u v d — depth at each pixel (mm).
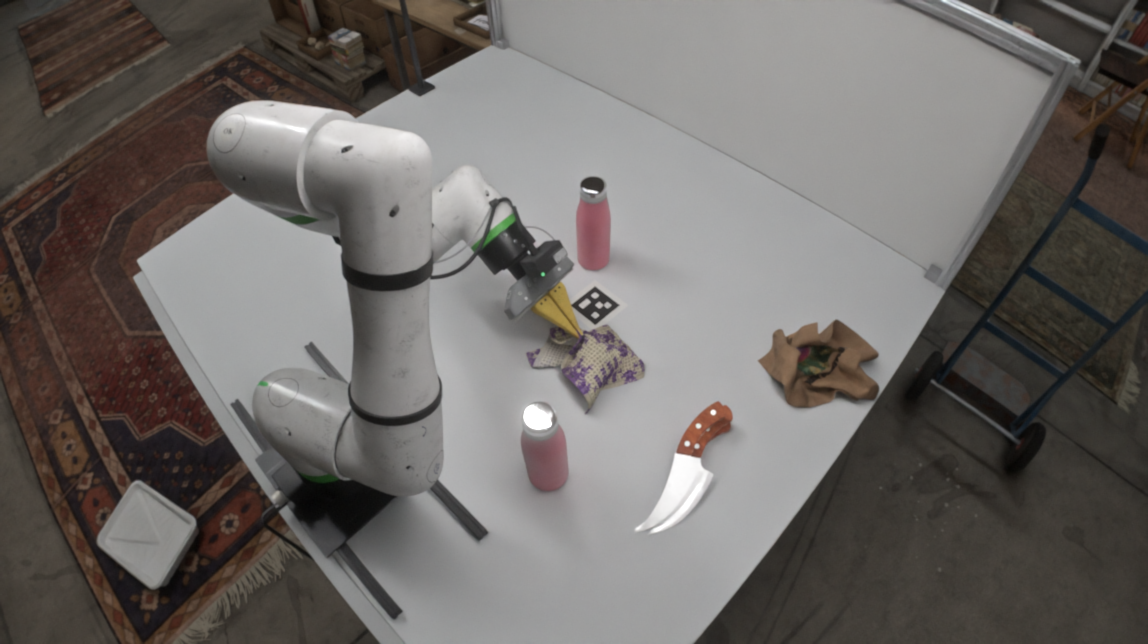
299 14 3523
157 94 3500
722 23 1296
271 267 1359
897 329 1208
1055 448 1891
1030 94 897
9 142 3365
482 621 903
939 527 1765
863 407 1105
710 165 1522
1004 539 1717
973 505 1797
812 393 1125
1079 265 2405
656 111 1631
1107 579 1589
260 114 617
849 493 1857
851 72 1147
